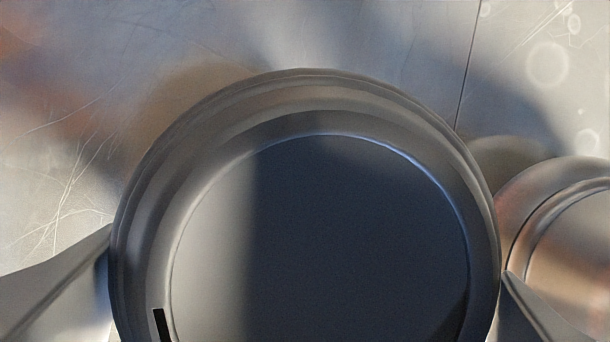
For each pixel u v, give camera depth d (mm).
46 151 257
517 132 275
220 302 159
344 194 161
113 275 167
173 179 155
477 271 165
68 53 255
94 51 255
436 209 165
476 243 164
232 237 158
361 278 164
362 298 164
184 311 158
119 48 256
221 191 157
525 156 277
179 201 154
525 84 274
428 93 270
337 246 162
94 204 260
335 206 161
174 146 163
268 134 156
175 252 155
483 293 166
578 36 275
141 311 155
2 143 255
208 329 159
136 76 258
